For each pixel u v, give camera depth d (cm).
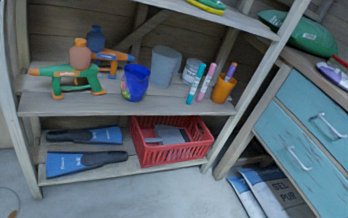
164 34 96.1
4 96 50.0
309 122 76.8
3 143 91.7
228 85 92.2
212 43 110.4
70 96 68.1
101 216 92.6
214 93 97.6
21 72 69.9
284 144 86.9
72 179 86.9
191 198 117.3
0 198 78.9
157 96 86.3
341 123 66.7
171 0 55.4
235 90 145.5
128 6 80.8
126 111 72.9
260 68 87.1
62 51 82.0
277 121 89.4
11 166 91.1
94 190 100.3
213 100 99.5
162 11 82.7
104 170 96.1
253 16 107.8
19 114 55.9
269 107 92.7
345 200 66.0
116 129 114.6
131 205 101.9
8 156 93.8
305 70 75.7
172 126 131.5
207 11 59.7
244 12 94.7
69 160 91.1
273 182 122.3
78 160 93.0
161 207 107.0
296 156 82.3
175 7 53.9
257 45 97.5
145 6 79.5
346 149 65.6
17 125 57.8
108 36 86.2
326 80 71.1
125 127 120.9
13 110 54.0
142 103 79.4
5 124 85.7
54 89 62.8
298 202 116.3
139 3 78.4
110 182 106.6
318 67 76.0
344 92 69.2
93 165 92.9
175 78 103.3
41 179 81.3
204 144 113.7
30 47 74.8
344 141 66.1
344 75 78.5
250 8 103.5
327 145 71.2
